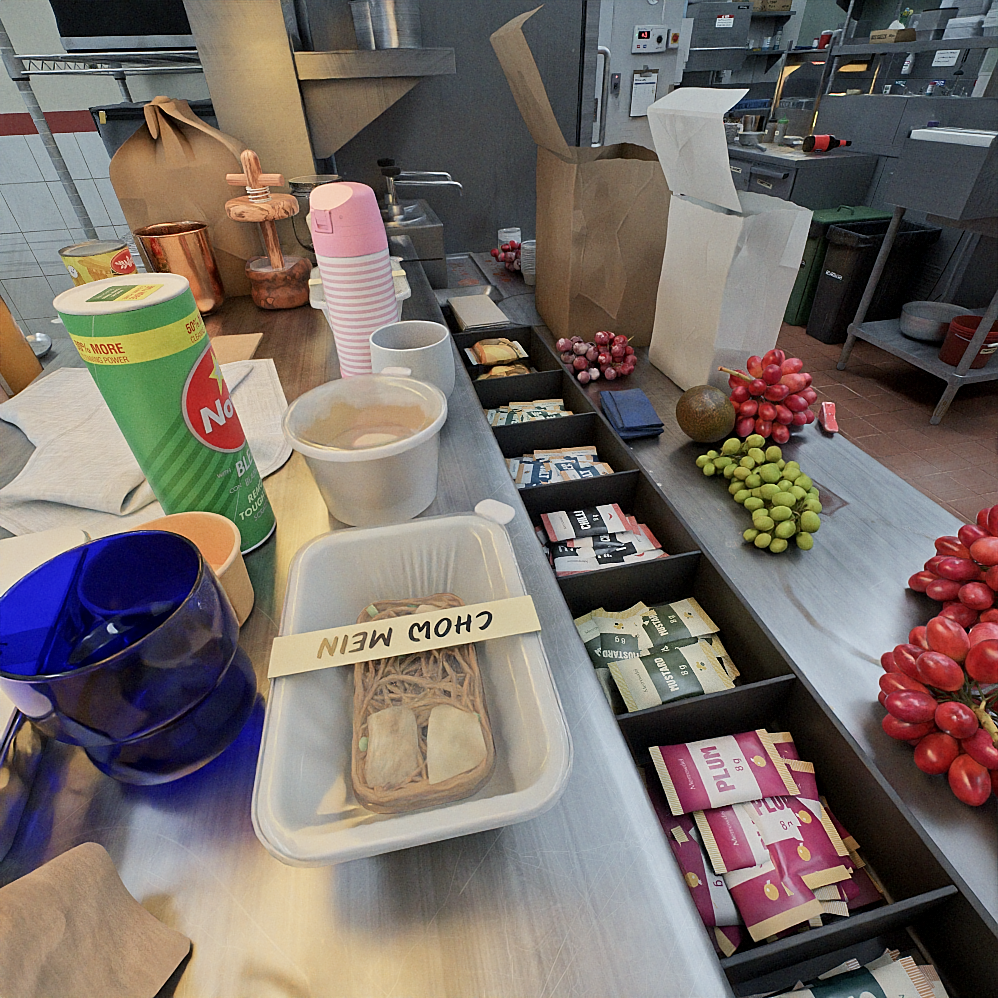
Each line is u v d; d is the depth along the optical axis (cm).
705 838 34.7
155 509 43.4
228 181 74.7
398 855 23.9
